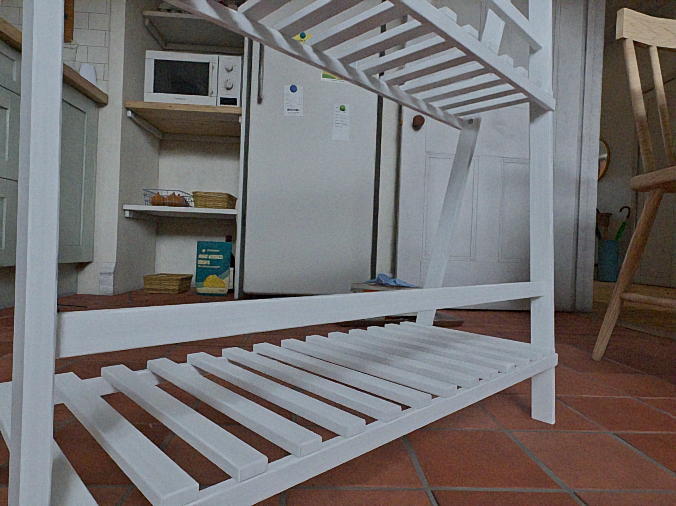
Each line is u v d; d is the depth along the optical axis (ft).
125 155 6.616
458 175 2.606
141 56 7.056
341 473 1.597
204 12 1.412
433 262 2.715
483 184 6.301
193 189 8.043
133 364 2.896
